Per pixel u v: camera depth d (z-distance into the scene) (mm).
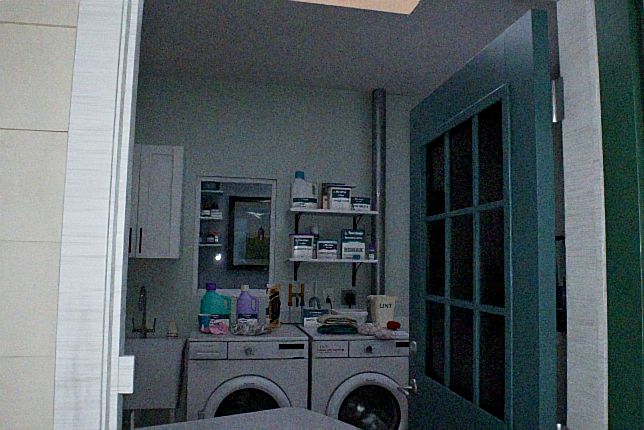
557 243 3586
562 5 1206
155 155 3387
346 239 3734
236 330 3122
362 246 3753
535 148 1185
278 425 1415
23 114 815
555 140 3645
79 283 796
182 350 3099
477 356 1463
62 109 829
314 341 3063
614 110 981
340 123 3998
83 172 811
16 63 824
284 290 3797
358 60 3426
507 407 1248
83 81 823
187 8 2731
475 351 1466
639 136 923
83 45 828
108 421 825
